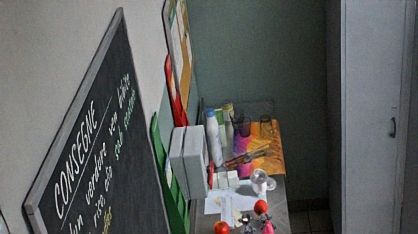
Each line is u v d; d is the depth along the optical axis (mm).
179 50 2443
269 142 2804
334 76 2778
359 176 2843
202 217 2399
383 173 2829
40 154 879
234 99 3202
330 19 2740
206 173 2093
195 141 2047
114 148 1272
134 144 1472
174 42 2313
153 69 1895
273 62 3075
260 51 3043
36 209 809
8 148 771
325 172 3450
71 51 1070
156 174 1717
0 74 766
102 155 1174
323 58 3054
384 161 2791
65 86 1019
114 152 1269
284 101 3200
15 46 822
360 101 2619
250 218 2264
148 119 1738
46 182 853
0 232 742
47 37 952
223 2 2906
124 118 1389
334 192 3211
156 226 1660
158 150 1798
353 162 2799
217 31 2990
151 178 1649
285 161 3416
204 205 2465
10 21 813
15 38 825
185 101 2495
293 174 3465
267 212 2367
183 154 1987
